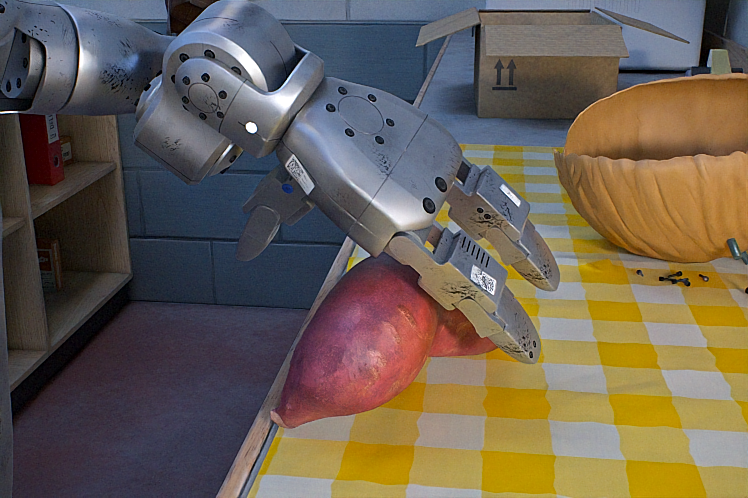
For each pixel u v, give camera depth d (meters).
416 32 2.574
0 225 0.440
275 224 0.497
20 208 2.262
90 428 2.225
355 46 2.611
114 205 2.856
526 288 0.666
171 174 2.819
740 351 0.565
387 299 0.455
